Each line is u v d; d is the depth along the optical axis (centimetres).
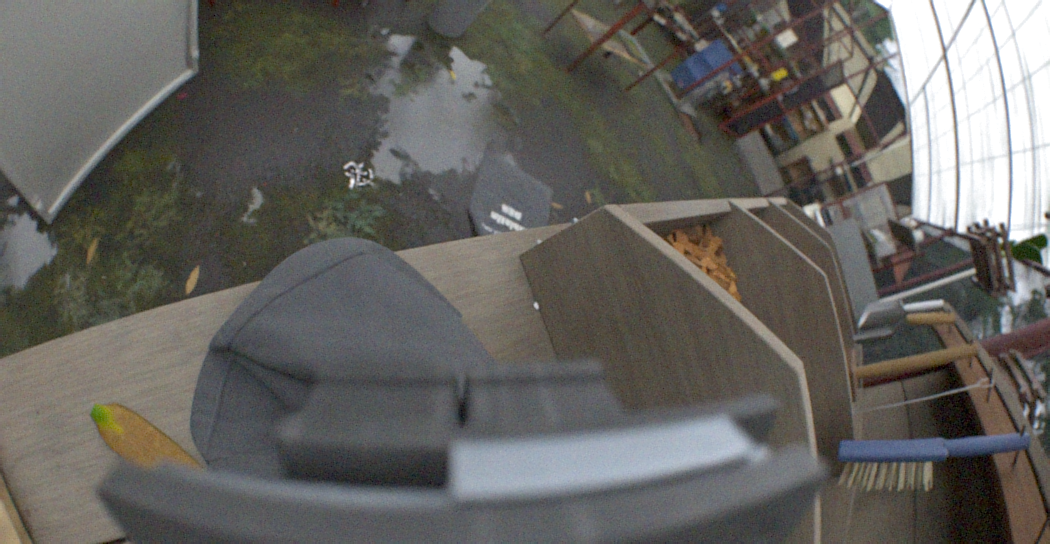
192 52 76.5
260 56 102.9
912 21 144.1
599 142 209.5
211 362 16.8
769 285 40.1
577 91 215.7
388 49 138.6
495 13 195.1
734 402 5.1
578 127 201.3
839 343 33.6
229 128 92.8
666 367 23.1
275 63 106.2
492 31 186.0
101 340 12.9
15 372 8.1
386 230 118.2
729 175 368.2
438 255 27.7
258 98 100.4
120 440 12.1
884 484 36.8
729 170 375.7
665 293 22.0
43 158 39.4
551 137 183.0
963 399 34.3
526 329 30.5
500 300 29.8
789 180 705.7
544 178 169.8
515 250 32.1
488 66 172.7
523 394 6.1
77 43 31.0
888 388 60.0
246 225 91.8
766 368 17.6
